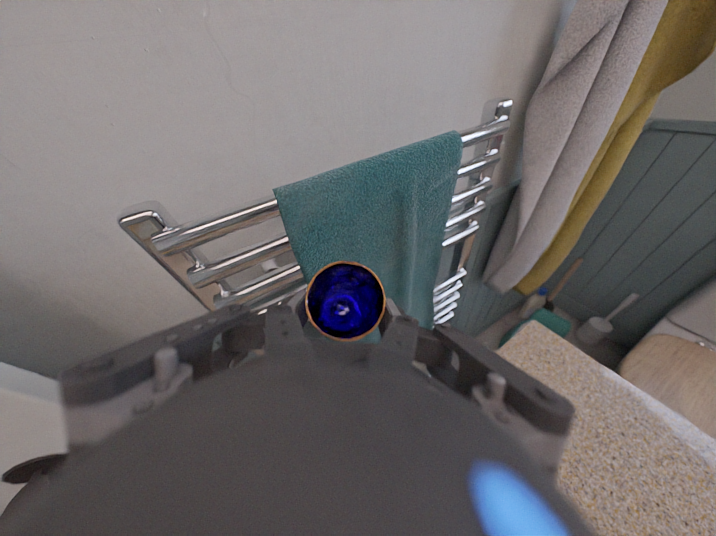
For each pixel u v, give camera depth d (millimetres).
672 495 350
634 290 1052
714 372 684
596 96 393
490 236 695
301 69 251
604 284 1145
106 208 236
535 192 491
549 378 489
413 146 244
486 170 342
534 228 574
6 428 176
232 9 203
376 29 264
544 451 60
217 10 199
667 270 932
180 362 73
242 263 217
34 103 180
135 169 230
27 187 202
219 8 199
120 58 188
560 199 512
